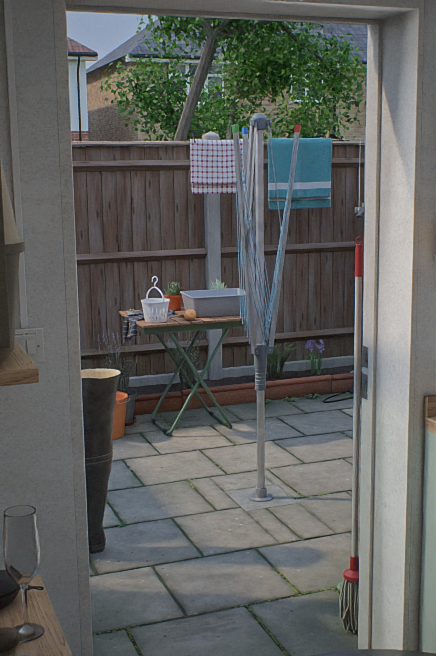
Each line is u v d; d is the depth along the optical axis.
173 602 3.401
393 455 2.694
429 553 2.646
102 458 3.748
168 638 3.143
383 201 2.639
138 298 6.326
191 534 4.031
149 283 6.336
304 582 3.552
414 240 2.509
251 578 3.590
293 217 6.647
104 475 3.778
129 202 6.199
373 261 2.695
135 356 6.398
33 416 2.213
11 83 2.051
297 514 4.241
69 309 2.200
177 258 6.367
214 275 6.441
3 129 2.077
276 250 6.597
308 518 4.191
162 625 3.232
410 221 2.512
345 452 5.148
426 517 2.647
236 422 5.778
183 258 6.385
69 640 2.344
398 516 2.693
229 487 4.611
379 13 2.461
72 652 2.353
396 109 2.536
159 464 4.984
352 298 6.932
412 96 2.455
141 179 6.200
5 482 2.216
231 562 3.737
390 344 2.662
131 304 6.323
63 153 2.133
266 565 3.706
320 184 6.291
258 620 3.257
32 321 2.174
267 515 4.234
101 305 6.246
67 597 2.322
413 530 2.671
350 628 3.161
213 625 3.227
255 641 3.115
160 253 6.303
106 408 3.717
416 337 2.563
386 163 2.607
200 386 6.387
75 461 2.269
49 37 2.079
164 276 6.366
